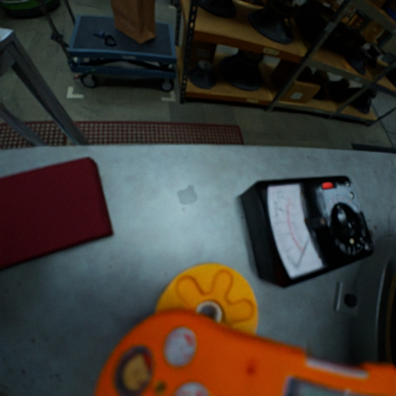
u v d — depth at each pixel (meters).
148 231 0.131
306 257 0.125
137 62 1.027
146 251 0.126
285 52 0.976
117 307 0.112
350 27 1.141
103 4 1.432
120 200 0.132
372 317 0.136
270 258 0.119
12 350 0.088
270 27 0.936
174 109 1.261
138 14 0.810
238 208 0.155
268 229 0.120
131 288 0.117
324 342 0.140
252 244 0.145
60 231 0.104
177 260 0.130
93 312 0.107
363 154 0.232
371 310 0.139
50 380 0.089
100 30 0.922
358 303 0.153
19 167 0.119
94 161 0.127
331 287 0.157
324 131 1.654
